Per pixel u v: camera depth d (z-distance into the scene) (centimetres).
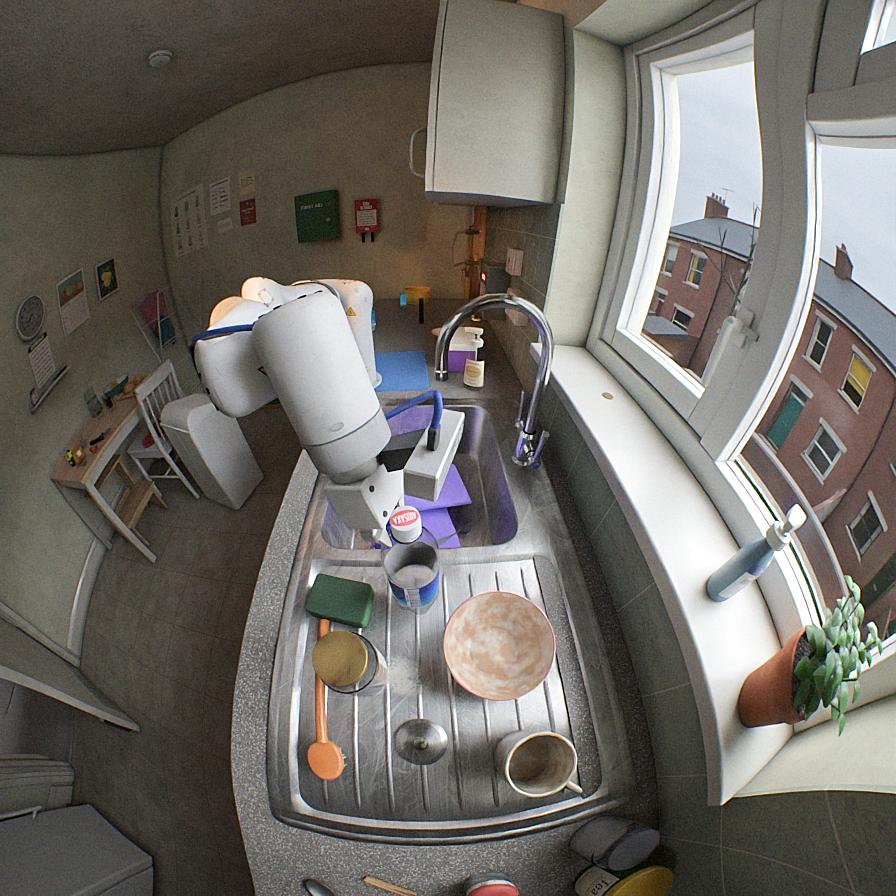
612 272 60.7
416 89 106.5
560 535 53.3
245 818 11.6
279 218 161.6
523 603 38.9
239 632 105.0
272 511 158.0
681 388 45.8
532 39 20.5
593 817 17.4
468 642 38.3
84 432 91.4
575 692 33.2
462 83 34.4
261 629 36.8
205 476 138.7
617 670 35.0
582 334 76.6
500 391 90.1
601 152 42.8
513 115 41.2
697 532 33.8
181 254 155.1
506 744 25.2
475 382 86.6
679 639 25.3
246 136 104.0
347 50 54.4
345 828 16.2
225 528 145.1
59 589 50.6
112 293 101.7
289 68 55.4
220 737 65.0
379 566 47.9
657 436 49.7
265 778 19.5
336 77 86.0
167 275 162.2
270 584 42.7
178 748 48.6
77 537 83.5
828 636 7.9
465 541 71.1
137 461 130.2
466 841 16.3
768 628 21.4
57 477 63.2
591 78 26.9
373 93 104.7
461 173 52.0
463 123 42.9
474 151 48.2
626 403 57.5
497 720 31.1
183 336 205.0
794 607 18.8
